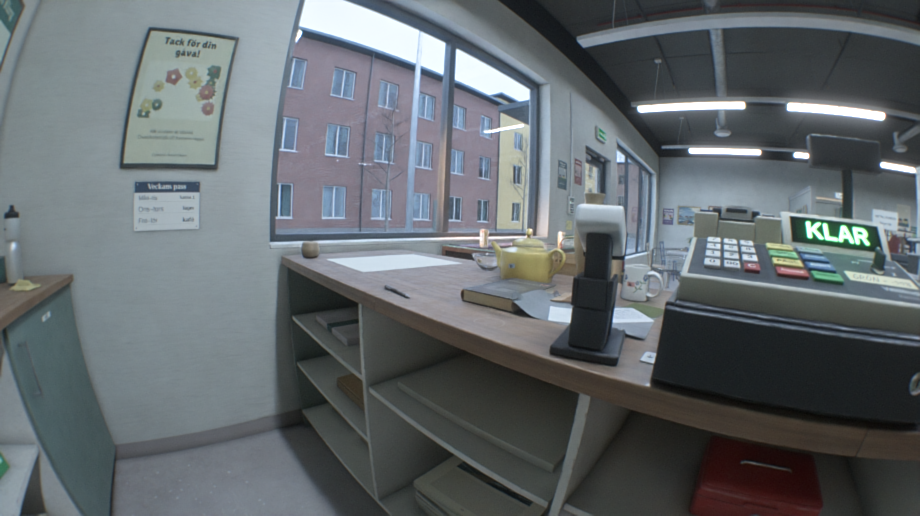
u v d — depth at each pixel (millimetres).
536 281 912
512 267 927
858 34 990
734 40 2339
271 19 1111
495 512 742
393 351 913
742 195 5765
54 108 471
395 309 673
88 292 700
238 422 1203
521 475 526
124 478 632
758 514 244
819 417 172
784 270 253
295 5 1173
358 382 1191
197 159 1016
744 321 245
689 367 286
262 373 1307
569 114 3236
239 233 1202
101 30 534
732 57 2686
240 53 1054
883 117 1234
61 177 565
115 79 666
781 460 301
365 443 1216
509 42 2386
